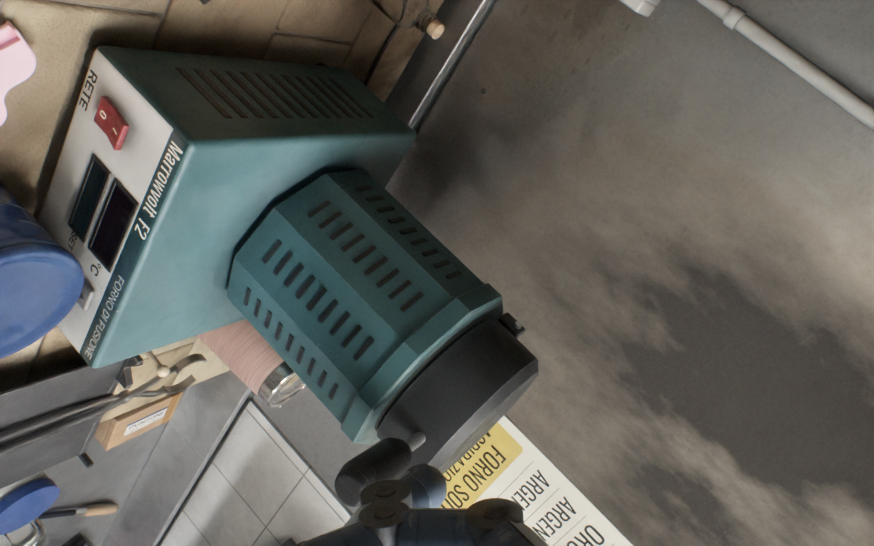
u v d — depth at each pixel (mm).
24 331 519
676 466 813
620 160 777
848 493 727
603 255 808
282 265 566
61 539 1253
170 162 469
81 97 502
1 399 655
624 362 820
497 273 880
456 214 893
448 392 536
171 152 467
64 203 536
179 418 1214
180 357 945
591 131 787
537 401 887
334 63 731
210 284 601
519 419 905
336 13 677
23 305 499
